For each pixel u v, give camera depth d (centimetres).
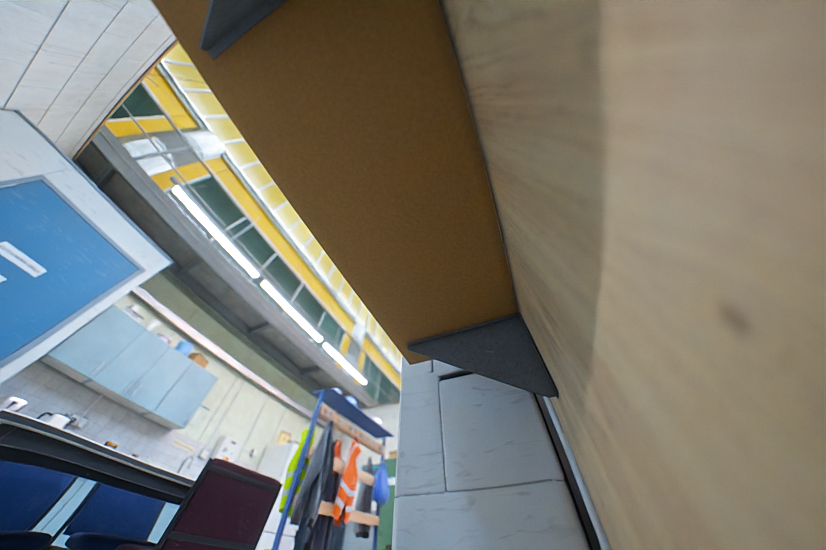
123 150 239.7
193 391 278.8
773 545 5.8
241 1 19.8
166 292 308.9
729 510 7.0
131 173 243.9
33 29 100.6
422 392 57.8
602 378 16.5
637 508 15.5
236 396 353.7
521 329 46.5
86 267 149.1
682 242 6.8
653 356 9.9
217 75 25.5
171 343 296.1
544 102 11.9
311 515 157.3
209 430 303.0
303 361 470.0
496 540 32.3
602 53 7.0
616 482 18.9
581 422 25.9
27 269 120.4
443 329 52.2
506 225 33.2
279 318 397.0
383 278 43.9
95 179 250.4
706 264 6.1
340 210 36.1
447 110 28.1
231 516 89.8
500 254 40.5
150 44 149.1
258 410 381.0
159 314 290.1
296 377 476.9
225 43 23.5
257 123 28.9
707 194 5.5
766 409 5.2
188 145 326.1
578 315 17.7
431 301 47.2
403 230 38.1
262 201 540.8
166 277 312.4
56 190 141.0
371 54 24.8
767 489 5.6
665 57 5.1
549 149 13.4
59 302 130.8
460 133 29.6
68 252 141.1
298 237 640.4
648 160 7.0
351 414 270.7
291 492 167.1
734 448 6.4
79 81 139.3
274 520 281.0
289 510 159.6
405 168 32.4
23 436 60.4
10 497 84.8
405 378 63.1
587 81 8.3
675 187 6.4
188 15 21.8
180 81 413.2
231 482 94.2
